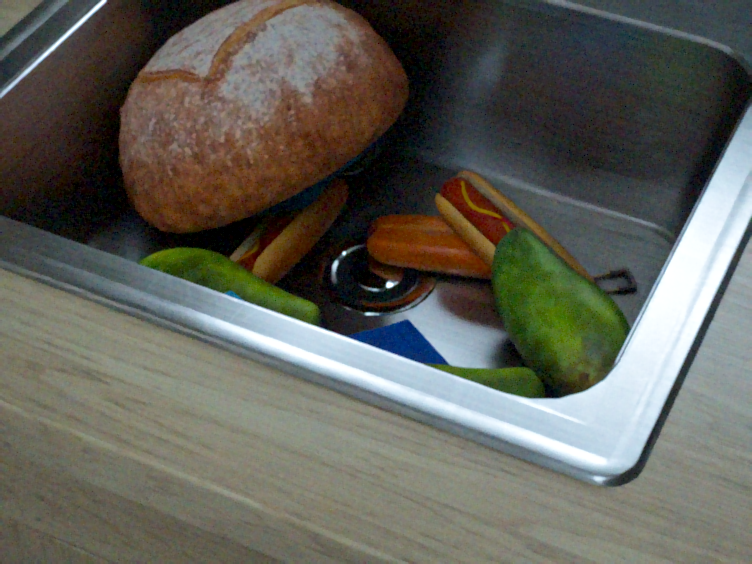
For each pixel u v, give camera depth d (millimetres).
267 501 787
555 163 1201
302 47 1066
